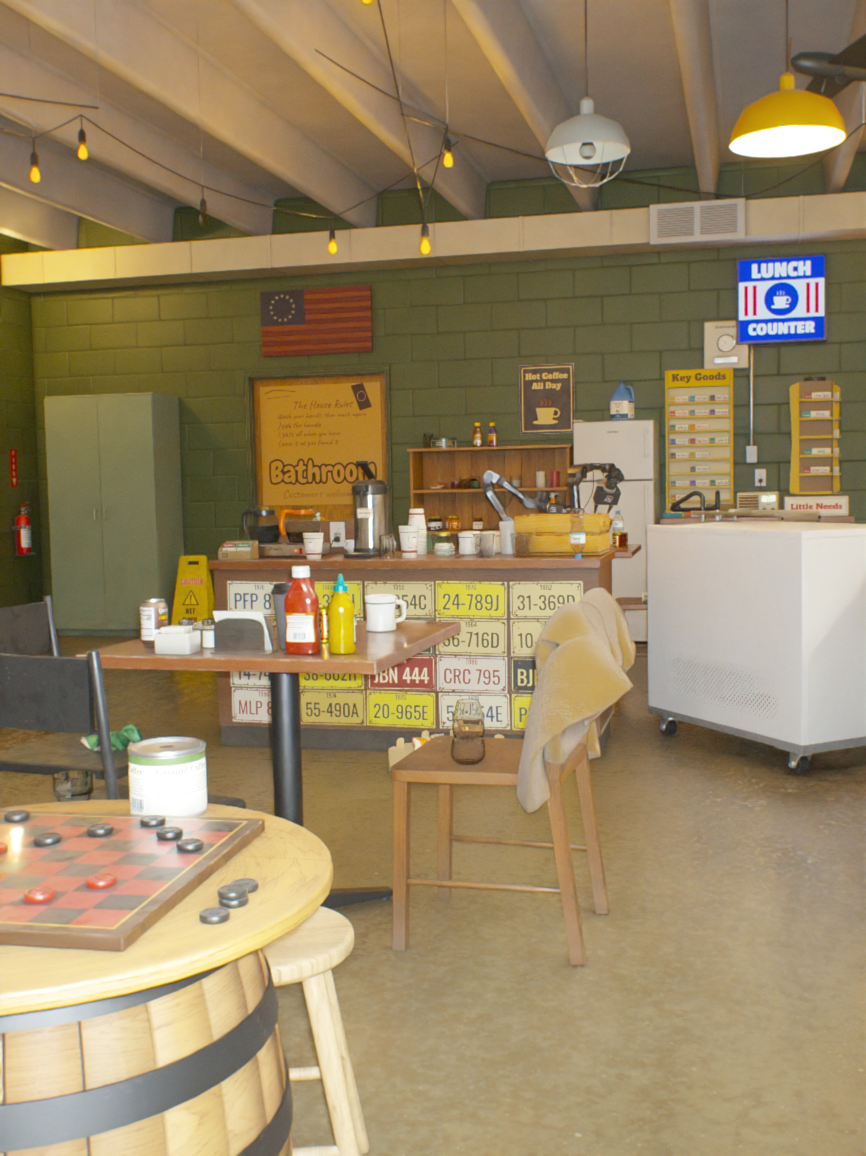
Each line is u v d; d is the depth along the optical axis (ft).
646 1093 7.528
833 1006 8.698
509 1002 8.877
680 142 26.187
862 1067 7.799
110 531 30.740
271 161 23.489
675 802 14.209
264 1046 4.390
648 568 17.735
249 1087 4.243
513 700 16.727
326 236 29.035
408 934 9.964
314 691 17.420
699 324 28.384
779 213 26.538
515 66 18.482
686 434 28.410
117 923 3.833
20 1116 3.707
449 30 19.380
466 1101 7.477
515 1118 7.266
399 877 9.857
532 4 18.388
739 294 27.848
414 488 29.426
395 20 18.912
